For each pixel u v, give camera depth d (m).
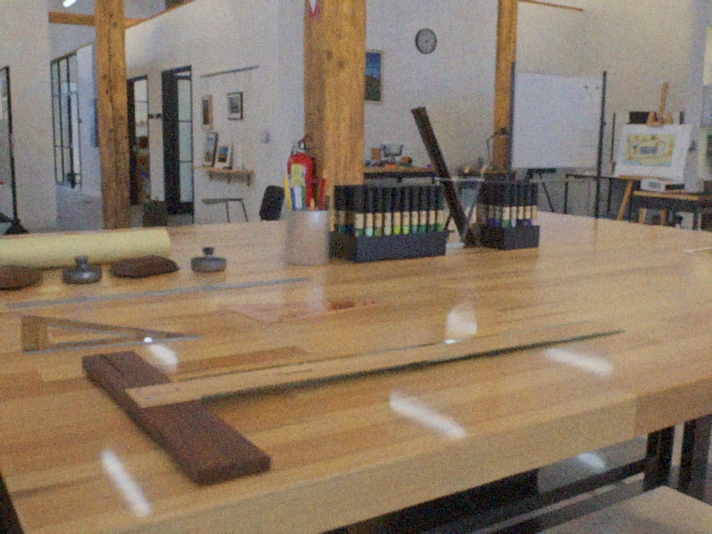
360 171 3.893
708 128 8.274
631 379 0.762
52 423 0.625
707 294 1.196
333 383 0.740
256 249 1.618
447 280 1.289
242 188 9.263
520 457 0.641
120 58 7.280
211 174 10.073
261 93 8.611
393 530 1.691
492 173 9.400
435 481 0.593
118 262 1.295
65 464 0.546
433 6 9.170
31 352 0.822
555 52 10.349
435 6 9.186
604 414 0.692
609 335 0.935
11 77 9.607
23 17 9.570
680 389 0.751
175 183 11.752
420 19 9.099
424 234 1.529
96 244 1.377
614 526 1.707
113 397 0.680
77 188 17.760
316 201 3.883
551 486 1.914
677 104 9.398
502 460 0.630
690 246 1.755
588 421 0.681
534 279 1.308
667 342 0.904
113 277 1.278
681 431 3.220
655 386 0.740
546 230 2.029
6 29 9.486
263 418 0.645
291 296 1.144
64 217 11.407
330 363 0.764
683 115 9.341
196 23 10.116
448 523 1.724
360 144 3.870
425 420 0.645
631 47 9.897
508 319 1.014
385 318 1.011
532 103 7.352
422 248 1.532
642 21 9.716
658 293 1.200
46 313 1.013
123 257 1.413
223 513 0.497
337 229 1.526
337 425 0.632
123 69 7.311
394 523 1.722
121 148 7.420
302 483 0.527
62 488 0.509
